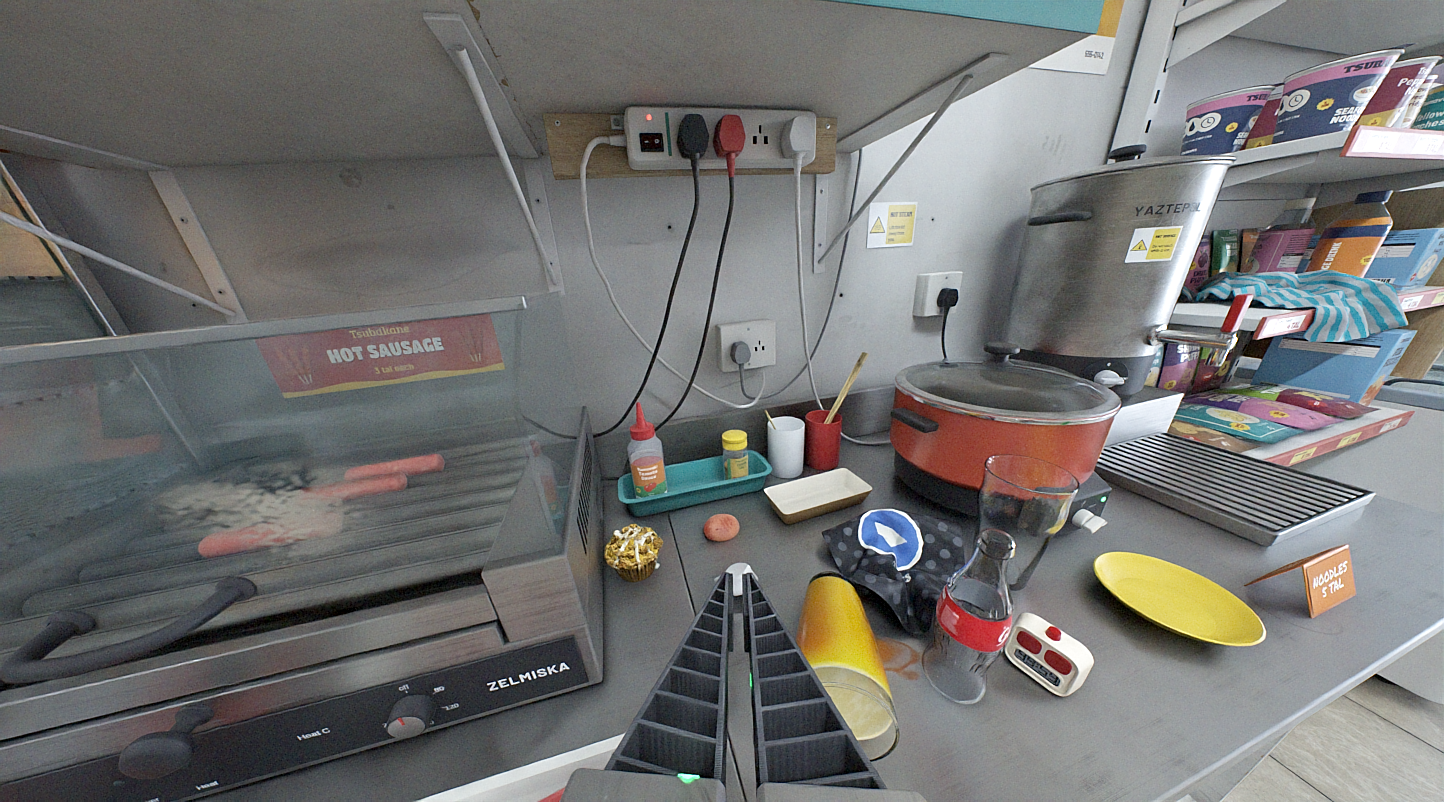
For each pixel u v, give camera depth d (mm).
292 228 470
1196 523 482
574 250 566
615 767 77
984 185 705
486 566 275
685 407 708
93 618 218
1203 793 708
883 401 791
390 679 279
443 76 299
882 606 409
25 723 221
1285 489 503
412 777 291
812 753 81
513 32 254
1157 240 530
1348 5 586
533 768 276
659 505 590
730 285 648
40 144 329
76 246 338
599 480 619
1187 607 369
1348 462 935
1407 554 407
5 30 204
